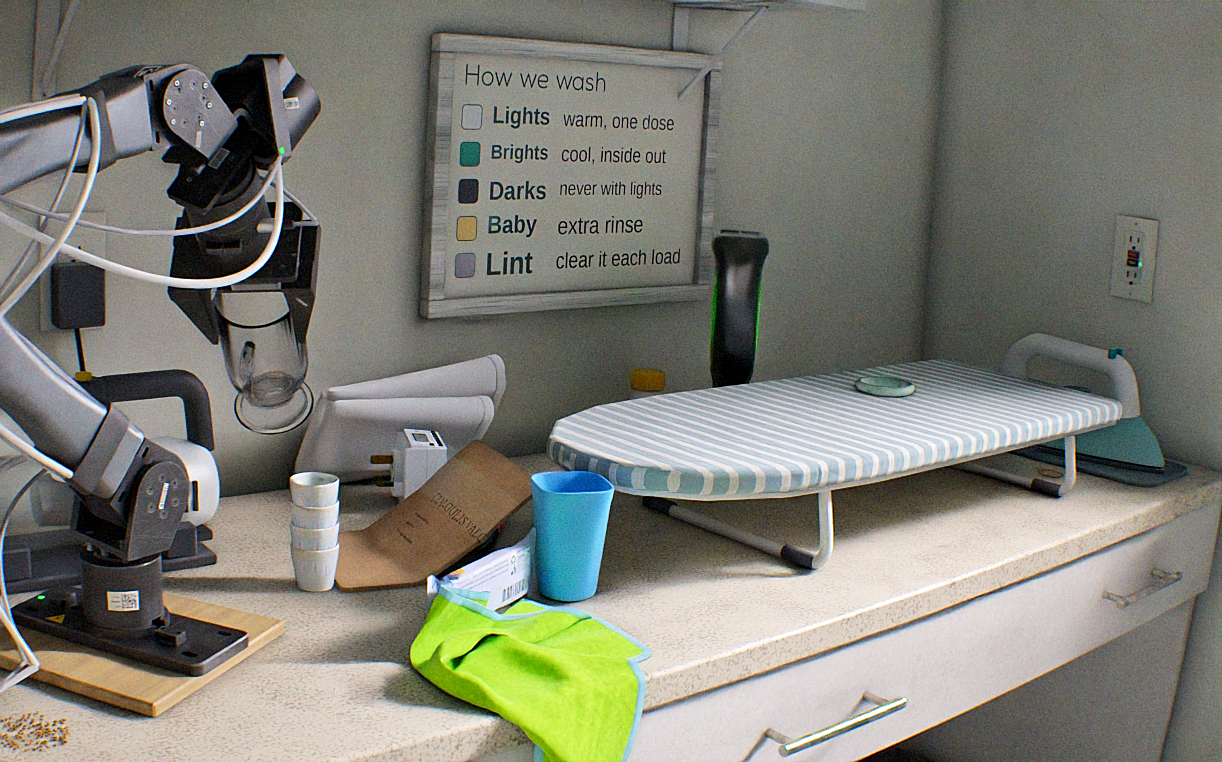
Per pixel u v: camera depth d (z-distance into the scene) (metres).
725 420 1.353
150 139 0.899
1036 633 1.386
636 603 1.157
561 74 1.560
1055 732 1.894
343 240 1.433
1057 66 1.850
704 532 1.361
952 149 2.016
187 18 1.270
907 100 1.976
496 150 1.523
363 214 1.442
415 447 1.351
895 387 1.505
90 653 0.932
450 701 0.942
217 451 1.381
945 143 2.026
